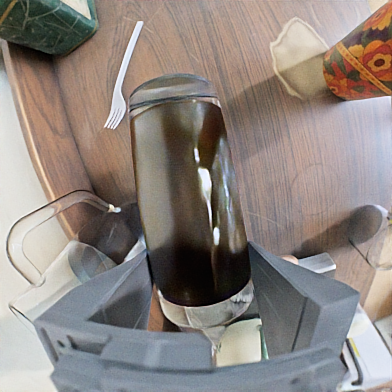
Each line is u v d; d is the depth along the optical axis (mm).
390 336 1188
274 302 72
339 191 188
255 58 155
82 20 132
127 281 70
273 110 173
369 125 153
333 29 123
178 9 144
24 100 142
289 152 185
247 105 176
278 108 171
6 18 75
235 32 147
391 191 171
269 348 69
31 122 153
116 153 220
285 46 143
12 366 81
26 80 142
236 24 143
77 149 229
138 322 73
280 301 66
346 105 152
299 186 196
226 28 147
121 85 187
